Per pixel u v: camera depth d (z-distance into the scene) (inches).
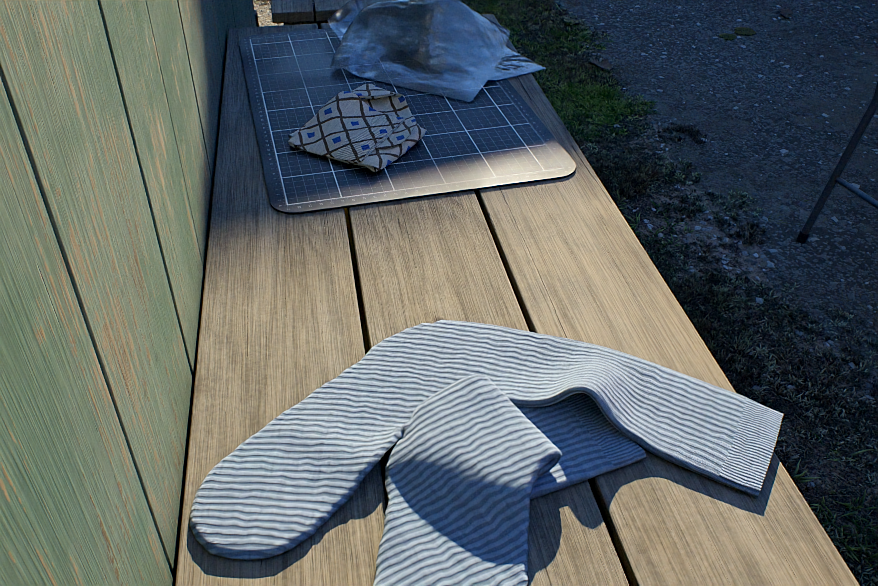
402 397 21.43
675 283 80.76
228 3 46.17
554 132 33.87
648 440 20.18
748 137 106.24
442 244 27.36
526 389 21.43
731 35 134.58
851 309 78.18
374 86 34.43
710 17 141.81
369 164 30.77
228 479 19.25
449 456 19.05
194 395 21.74
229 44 41.42
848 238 87.78
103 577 12.78
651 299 25.06
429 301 24.94
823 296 79.76
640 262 26.59
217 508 18.60
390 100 34.11
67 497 11.51
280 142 32.88
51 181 12.26
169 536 17.78
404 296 25.13
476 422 19.87
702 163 100.71
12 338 10.10
